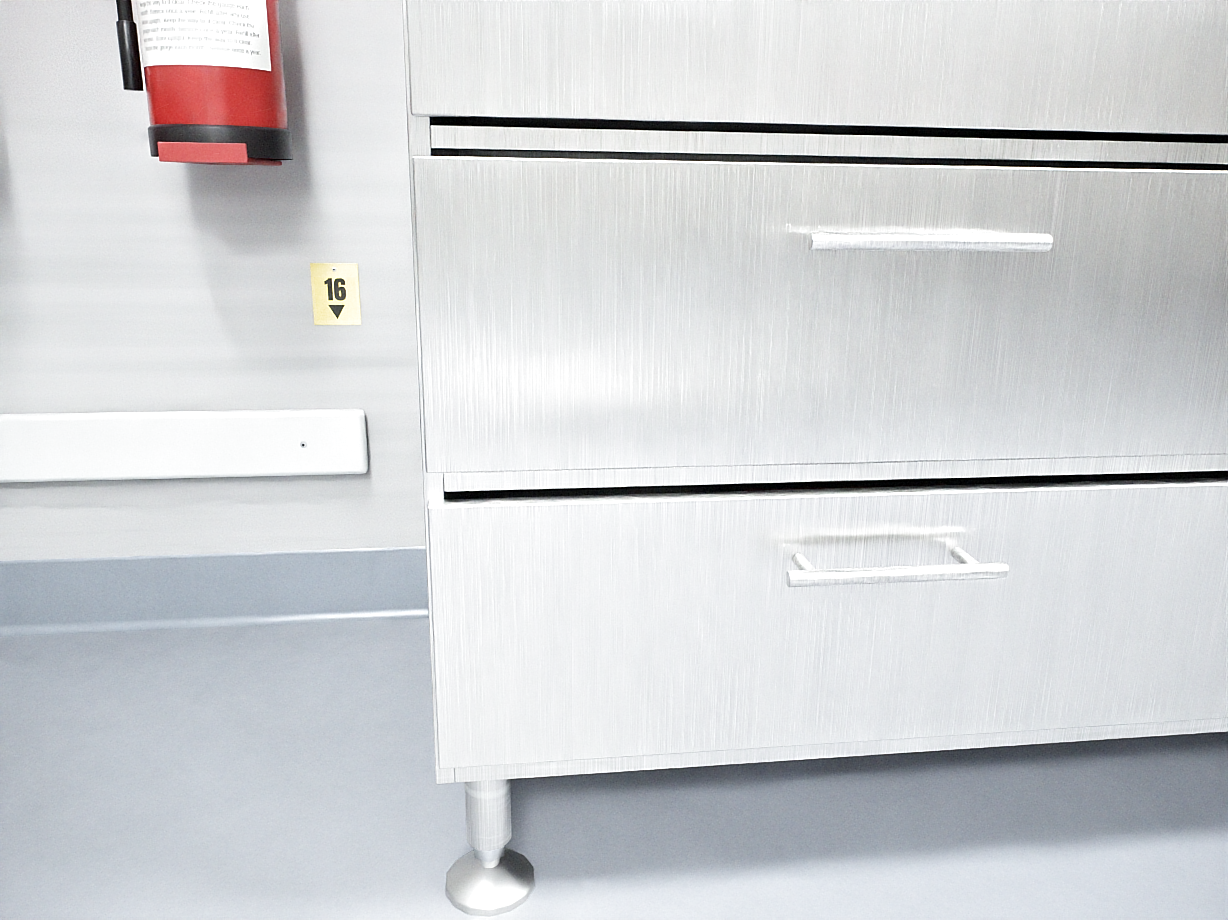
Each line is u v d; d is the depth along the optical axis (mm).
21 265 1188
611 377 673
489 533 692
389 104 1195
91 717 1105
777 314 677
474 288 644
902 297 686
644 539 710
